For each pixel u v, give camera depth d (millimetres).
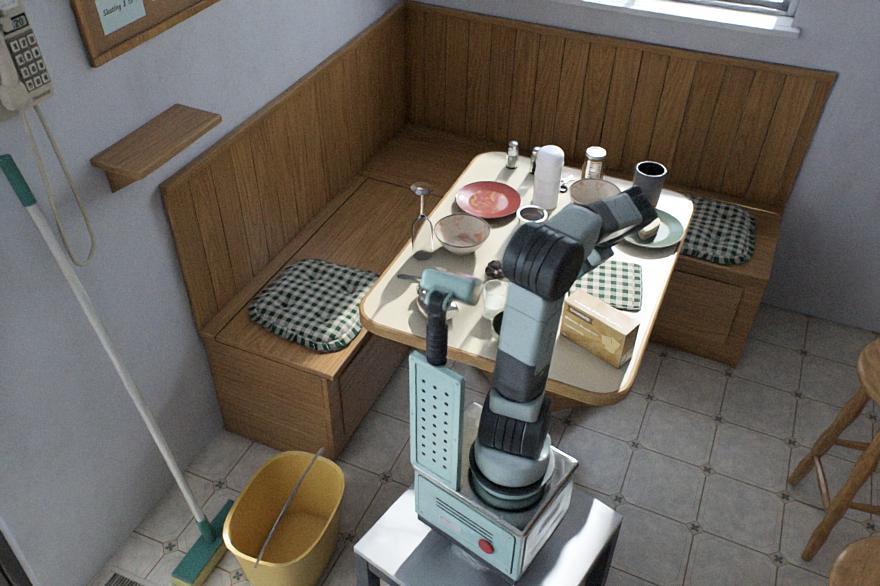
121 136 1860
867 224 2810
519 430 1386
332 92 2667
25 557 1976
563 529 1712
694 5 2667
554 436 2630
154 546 2311
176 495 2440
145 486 2340
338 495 2260
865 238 2843
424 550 1668
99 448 2102
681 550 2326
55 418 1924
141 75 1867
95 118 1775
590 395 1778
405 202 2865
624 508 2427
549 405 1405
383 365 2608
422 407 1414
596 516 1738
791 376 2861
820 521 2415
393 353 2666
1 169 1596
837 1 2441
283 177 2525
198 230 2193
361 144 2979
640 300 2016
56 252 1688
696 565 2292
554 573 1635
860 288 2964
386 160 3083
